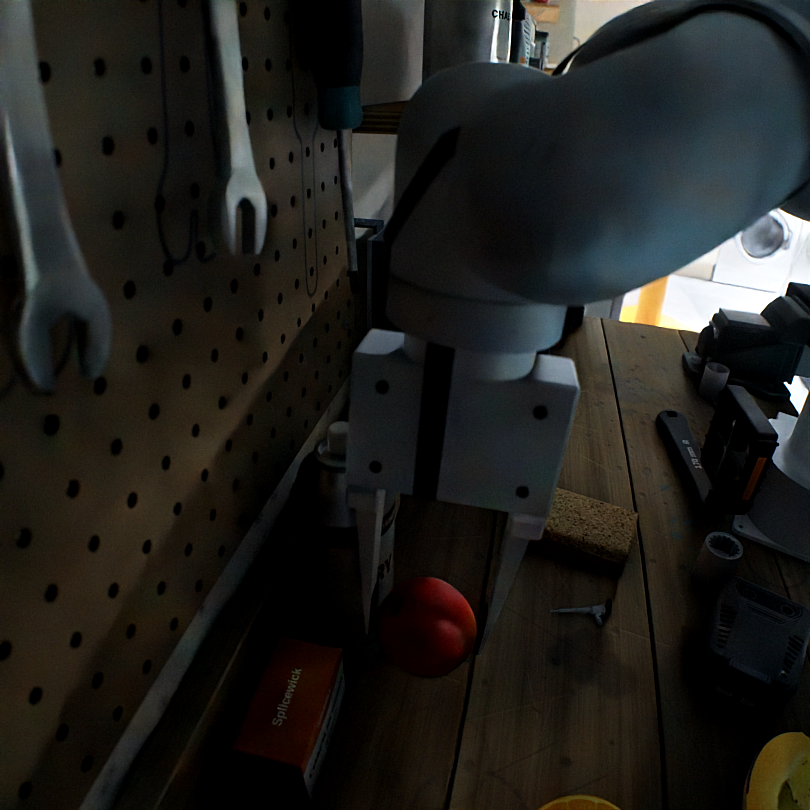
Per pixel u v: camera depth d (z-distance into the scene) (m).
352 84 0.298
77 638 0.185
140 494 0.216
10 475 0.148
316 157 0.345
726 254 4.003
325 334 0.414
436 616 0.322
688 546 0.505
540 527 0.275
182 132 0.206
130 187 0.183
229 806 0.301
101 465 0.190
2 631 0.146
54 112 0.141
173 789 0.254
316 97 0.328
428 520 0.534
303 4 0.284
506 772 0.328
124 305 0.192
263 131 0.271
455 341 0.217
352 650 0.386
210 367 0.260
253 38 0.242
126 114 0.172
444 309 0.214
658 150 0.148
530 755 0.338
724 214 0.168
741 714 0.353
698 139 0.151
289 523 0.424
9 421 0.146
